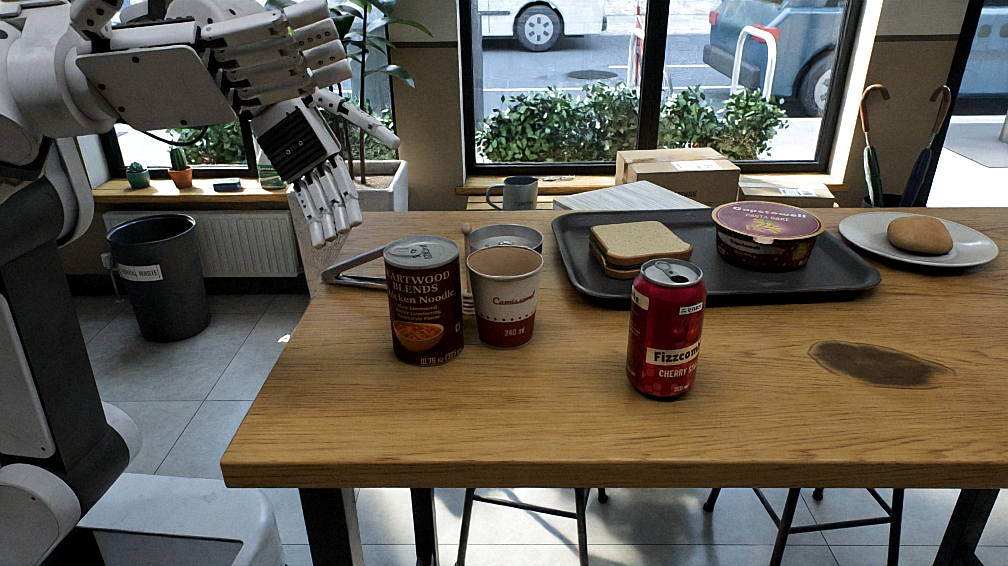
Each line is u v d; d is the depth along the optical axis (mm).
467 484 572
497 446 577
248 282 2899
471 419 610
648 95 2673
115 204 2753
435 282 648
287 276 2799
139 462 1970
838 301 802
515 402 632
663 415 612
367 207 2259
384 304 811
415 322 665
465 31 2576
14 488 935
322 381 667
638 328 610
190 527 1249
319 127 764
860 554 1640
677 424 600
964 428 590
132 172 2689
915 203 2551
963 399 628
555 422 605
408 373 678
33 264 883
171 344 2561
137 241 2604
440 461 563
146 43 454
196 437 2068
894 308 785
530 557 1644
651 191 2068
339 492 618
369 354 711
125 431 1092
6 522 969
